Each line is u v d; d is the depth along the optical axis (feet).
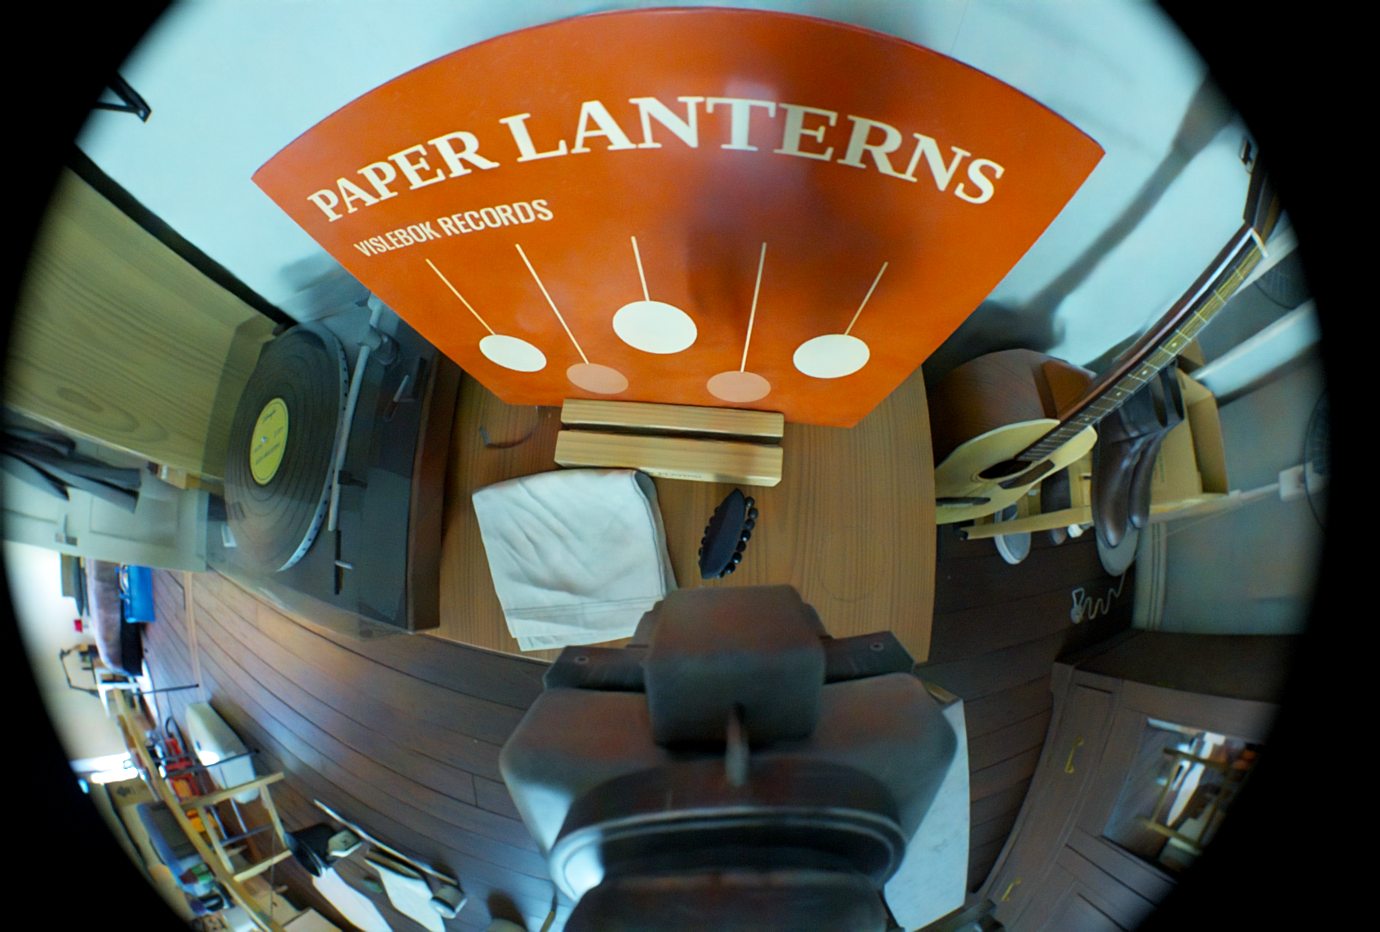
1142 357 0.564
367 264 0.508
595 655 0.344
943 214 0.333
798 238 0.444
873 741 0.187
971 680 2.575
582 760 0.203
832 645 0.322
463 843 2.544
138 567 3.378
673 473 1.089
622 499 1.095
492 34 0.504
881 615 1.027
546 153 0.341
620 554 1.109
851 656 0.298
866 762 0.175
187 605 3.481
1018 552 2.308
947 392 1.441
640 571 1.091
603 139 0.324
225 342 1.109
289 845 1.754
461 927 2.101
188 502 3.288
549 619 1.084
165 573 3.723
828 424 1.121
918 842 0.984
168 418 0.785
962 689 2.569
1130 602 2.326
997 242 0.336
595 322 0.715
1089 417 0.915
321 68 0.395
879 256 0.439
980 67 0.409
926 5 0.314
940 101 0.197
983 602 2.732
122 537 1.675
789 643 0.216
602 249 0.511
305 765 2.767
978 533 2.605
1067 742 1.748
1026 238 0.305
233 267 1.013
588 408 1.118
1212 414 0.872
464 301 0.649
